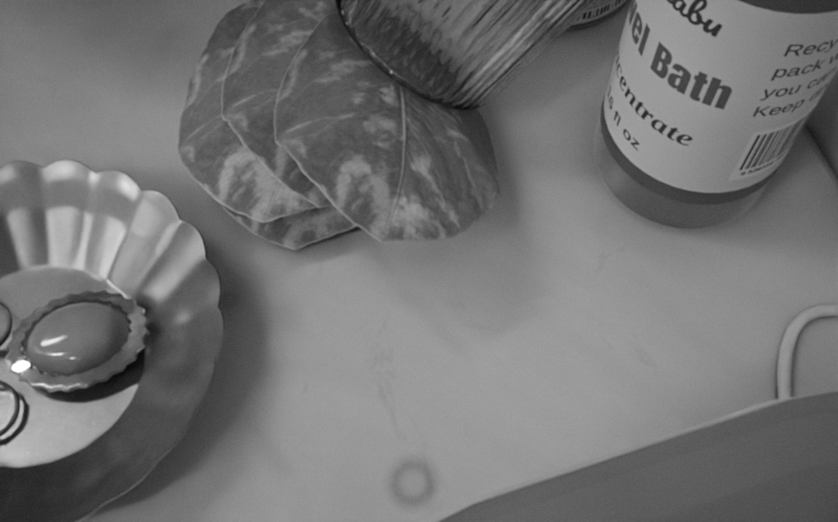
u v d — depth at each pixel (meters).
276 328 0.332
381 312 0.336
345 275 0.343
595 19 0.395
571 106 0.380
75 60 0.384
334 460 0.311
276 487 0.307
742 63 0.272
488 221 0.355
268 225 0.342
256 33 0.338
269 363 0.326
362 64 0.332
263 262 0.344
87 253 0.338
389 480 0.309
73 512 0.279
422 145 0.320
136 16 0.395
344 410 0.319
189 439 0.313
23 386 0.318
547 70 0.388
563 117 0.378
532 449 0.315
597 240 0.352
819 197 0.364
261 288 0.339
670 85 0.293
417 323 0.335
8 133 0.367
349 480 0.308
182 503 0.303
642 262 0.349
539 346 0.332
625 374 0.328
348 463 0.311
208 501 0.304
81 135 0.367
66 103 0.374
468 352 0.330
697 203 0.334
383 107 0.322
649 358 0.331
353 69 0.329
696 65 0.280
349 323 0.334
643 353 0.332
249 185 0.330
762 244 0.354
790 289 0.345
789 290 0.345
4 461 0.306
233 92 0.326
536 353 0.331
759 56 0.268
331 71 0.324
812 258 0.351
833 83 0.363
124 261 0.334
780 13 0.253
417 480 0.309
